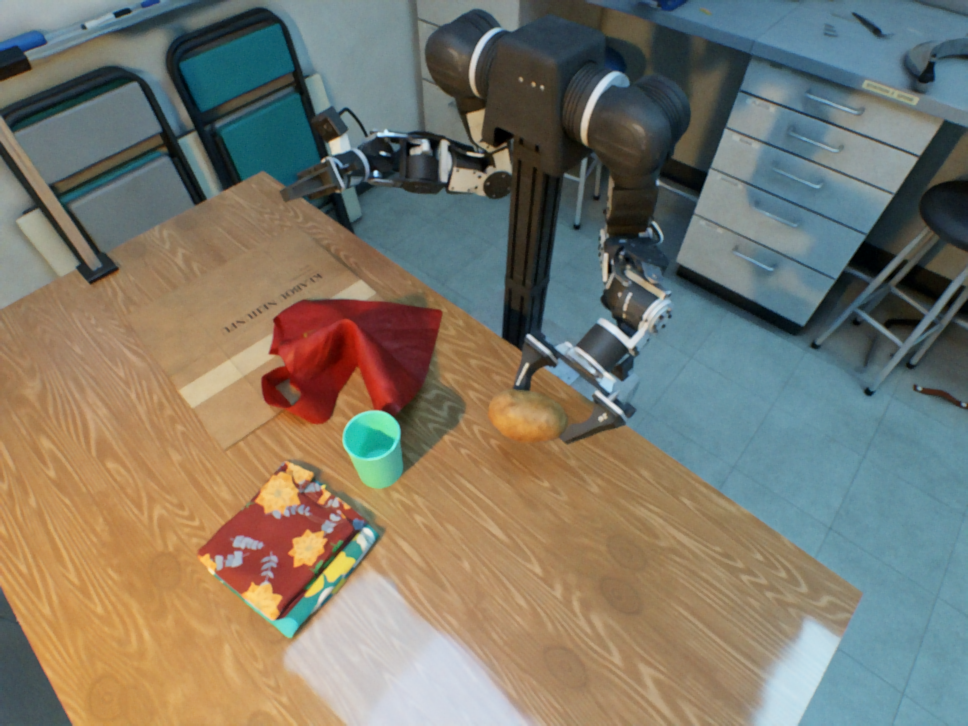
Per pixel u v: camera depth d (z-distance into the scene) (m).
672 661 0.668
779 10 1.579
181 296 1.033
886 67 1.370
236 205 1.203
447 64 0.814
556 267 2.255
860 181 1.518
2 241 1.547
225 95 1.726
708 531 0.766
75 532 0.765
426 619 0.698
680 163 2.536
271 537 0.742
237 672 0.661
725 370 1.942
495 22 0.815
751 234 1.831
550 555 0.747
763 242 1.820
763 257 1.853
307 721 0.631
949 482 1.680
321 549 0.723
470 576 0.731
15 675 1.066
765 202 1.733
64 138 1.459
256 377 0.920
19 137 1.385
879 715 1.311
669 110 0.680
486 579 0.728
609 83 0.702
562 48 0.700
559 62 0.690
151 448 0.845
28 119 1.420
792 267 1.805
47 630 0.687
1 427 0.867
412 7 2.217
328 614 0.702
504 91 0.765
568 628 0.692
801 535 1.585
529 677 0.659
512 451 0.842
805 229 1.700
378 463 0.739
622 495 0.798
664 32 2.178
